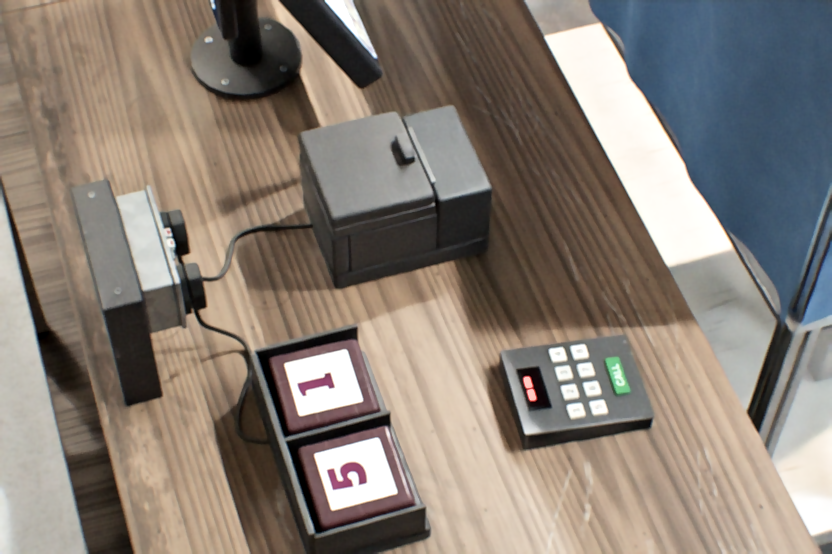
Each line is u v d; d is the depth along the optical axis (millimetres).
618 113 3019
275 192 1989
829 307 1880
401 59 2134
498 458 1761
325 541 1626
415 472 1749
